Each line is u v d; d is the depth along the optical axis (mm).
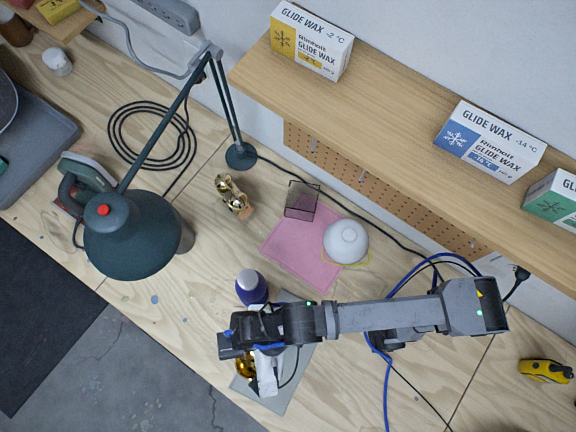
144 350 1825
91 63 1238
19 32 1208
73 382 1780
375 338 980
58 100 1195
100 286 1022
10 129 1157
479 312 584
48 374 1788
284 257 1050
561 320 938
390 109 571
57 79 1218
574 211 480
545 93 501
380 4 542
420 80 588
